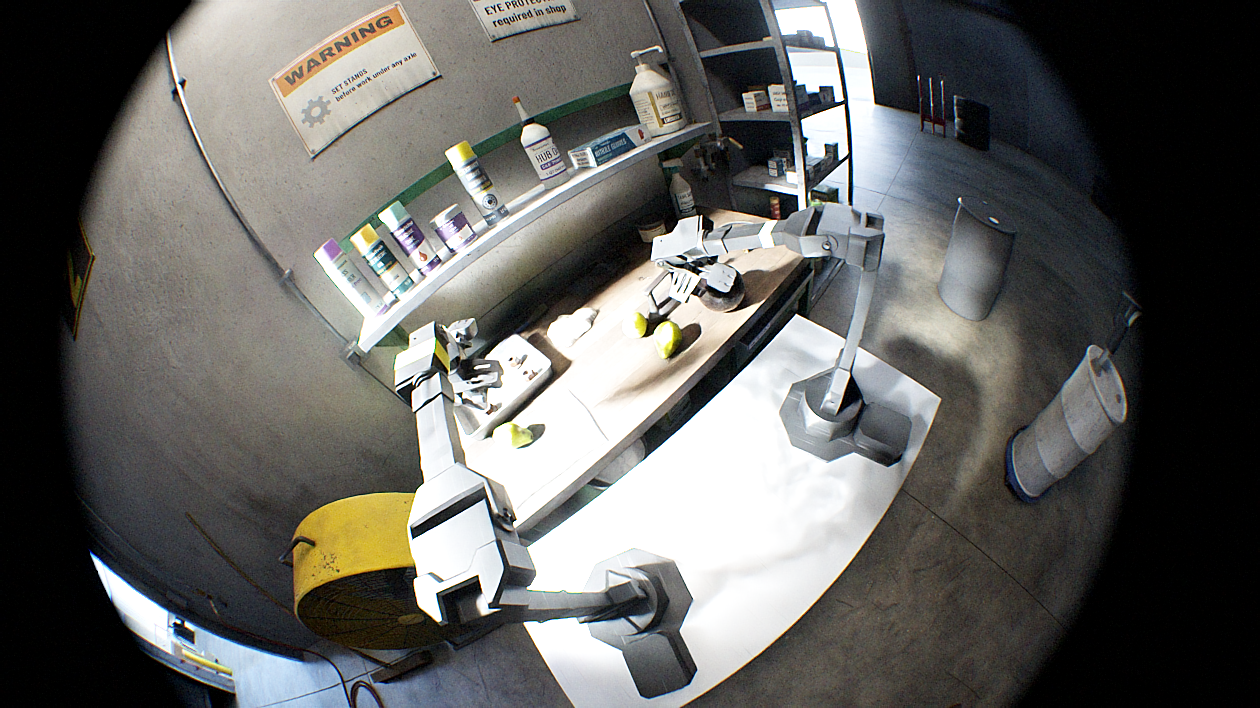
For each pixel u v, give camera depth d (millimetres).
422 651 1080
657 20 779
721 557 470
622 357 800
